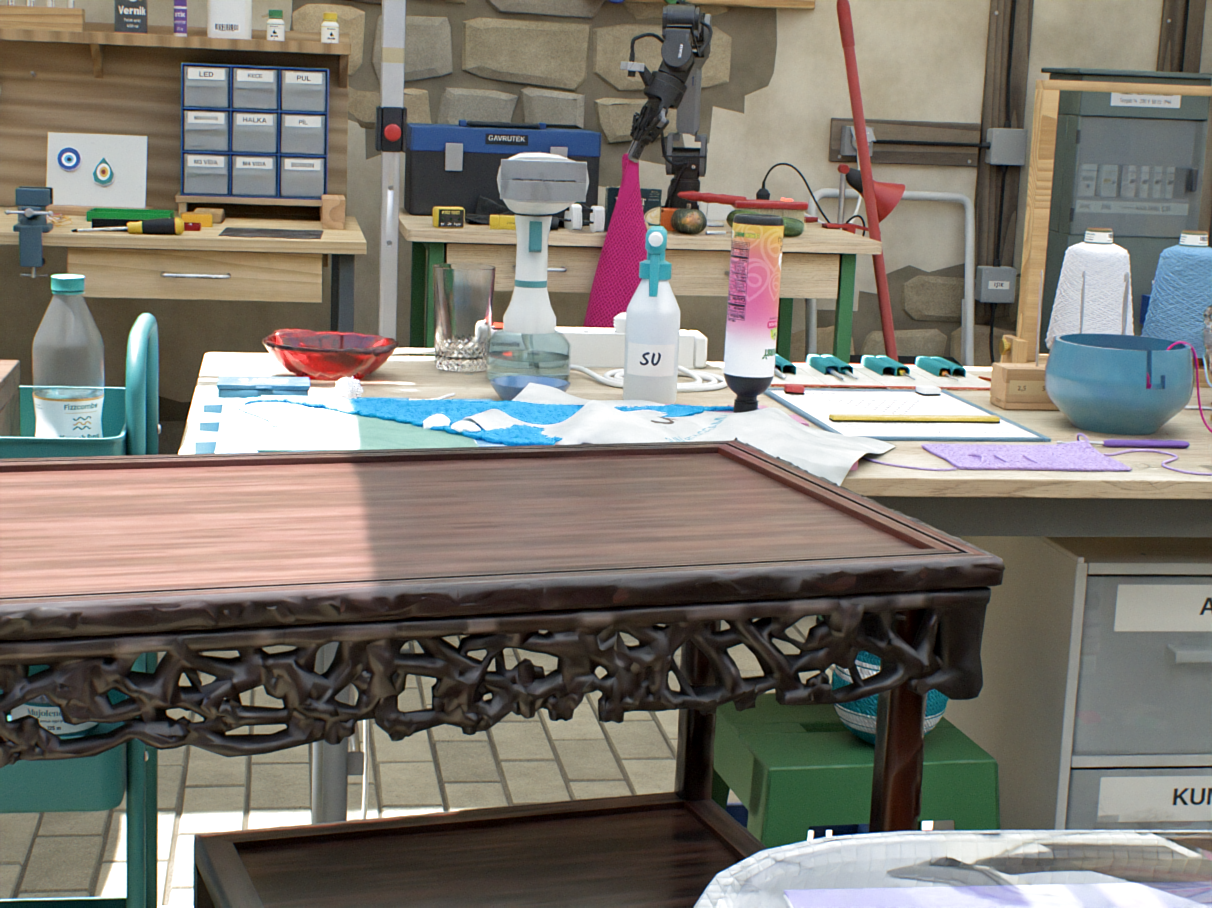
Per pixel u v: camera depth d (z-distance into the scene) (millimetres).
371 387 2308
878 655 1288
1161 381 2278
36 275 3774
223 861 1498
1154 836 208
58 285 1846
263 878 1484
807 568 1248
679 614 1225
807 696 1272
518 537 1315
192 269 3815
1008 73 4714
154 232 3781
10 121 4270
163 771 3215
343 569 1213
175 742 1136
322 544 1274
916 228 4781
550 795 3179
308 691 1160
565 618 1200
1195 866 209
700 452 1634
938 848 204
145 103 4305
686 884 1505
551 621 1198
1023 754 2202
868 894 192
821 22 4655
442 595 1166
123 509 1348
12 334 4511
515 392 2215
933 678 1300
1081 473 1966
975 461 1985
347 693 1979
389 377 2387
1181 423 2291
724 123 4669
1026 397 2334
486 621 1184
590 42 4597
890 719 1325
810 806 2006
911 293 4808
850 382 2479
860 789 2016
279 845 1547
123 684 1121
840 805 2013
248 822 3029
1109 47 4768
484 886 1486
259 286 3839
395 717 1179
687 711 1651
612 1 4511
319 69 4205
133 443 1873
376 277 4604
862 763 2017
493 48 4551
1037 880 209
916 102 4718
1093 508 2017
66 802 1890
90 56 4270
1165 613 2086
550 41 4567
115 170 4195
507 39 4552
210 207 4366
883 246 4776
